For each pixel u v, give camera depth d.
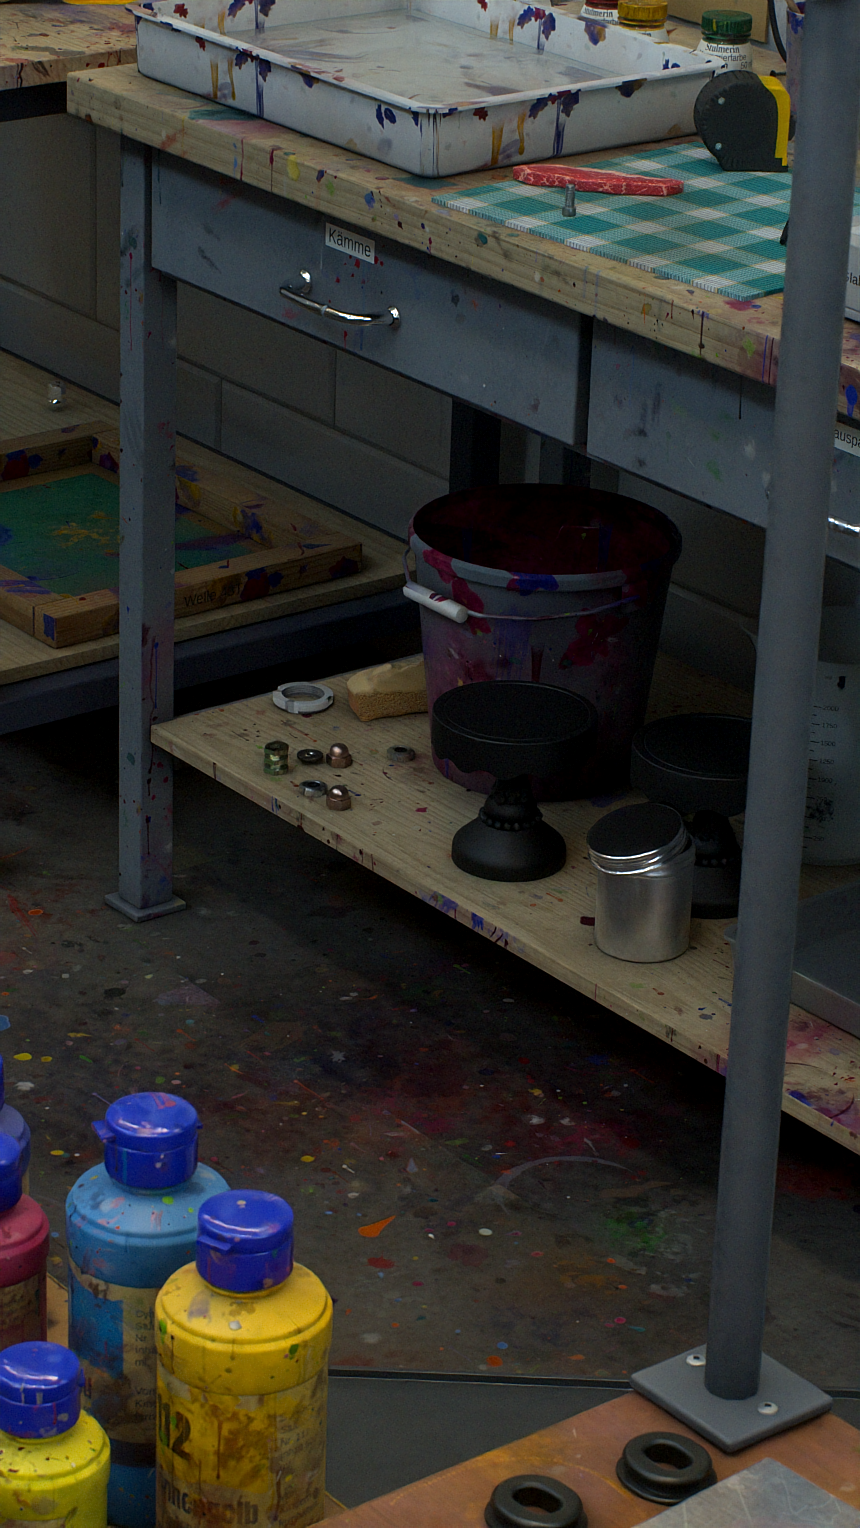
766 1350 3.167
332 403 4.475
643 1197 3.390
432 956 3.814
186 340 4.683
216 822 4.089
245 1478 1.533
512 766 3.418
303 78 3.346
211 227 3.503
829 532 2.935
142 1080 3.557
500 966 3.798
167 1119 1.589
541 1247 3.306
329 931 3.857
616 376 3.094
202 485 4.326
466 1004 3.720
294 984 3.747
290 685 3.869
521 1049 3.639
